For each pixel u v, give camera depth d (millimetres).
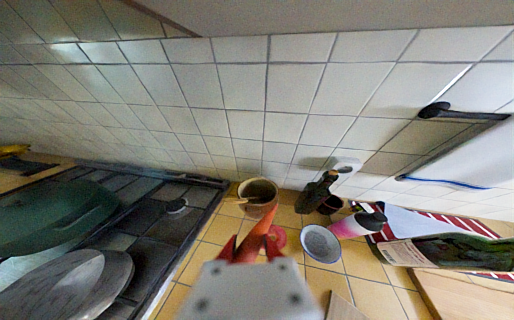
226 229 382
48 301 244
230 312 63
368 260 320
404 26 152
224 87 255
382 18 135
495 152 212
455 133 240
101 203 382
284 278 86
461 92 193
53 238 307
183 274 291
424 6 114
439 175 271
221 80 245
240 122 314
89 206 351
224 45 203
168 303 252
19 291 225
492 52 159
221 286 79
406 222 407
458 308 241
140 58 242
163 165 582
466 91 191
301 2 112
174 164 554
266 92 247
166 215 440
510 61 161
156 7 124
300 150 349
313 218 419
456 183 281
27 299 232
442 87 193
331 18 137
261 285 80
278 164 415
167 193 532
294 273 91
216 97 275
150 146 477
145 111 345
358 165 306
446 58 170
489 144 202
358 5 114
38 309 235
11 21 234
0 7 220
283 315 62
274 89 240
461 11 120
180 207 450
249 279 85
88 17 208
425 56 172
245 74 229
